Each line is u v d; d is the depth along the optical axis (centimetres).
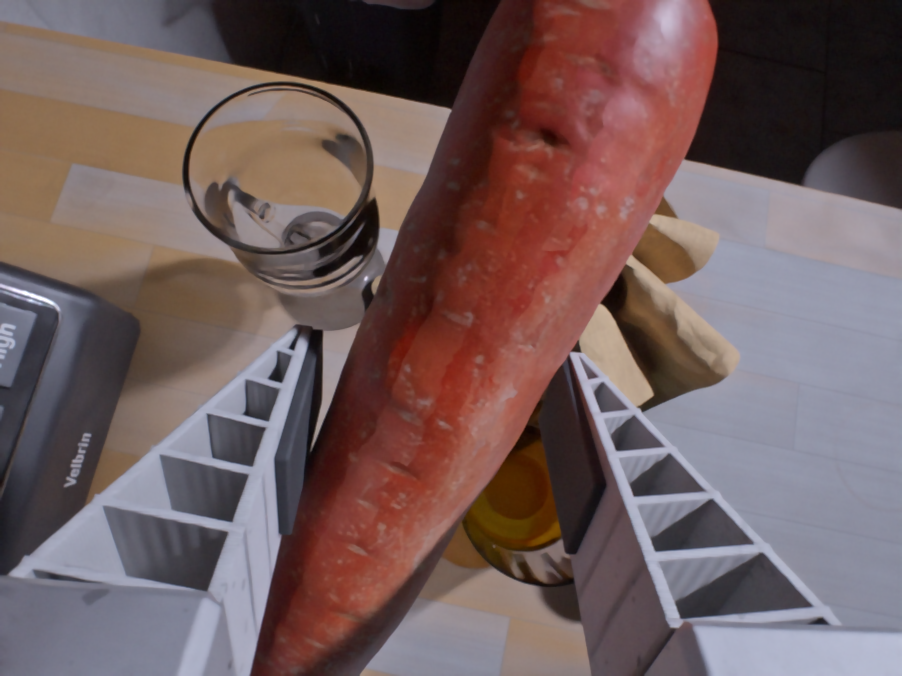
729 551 7.4
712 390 35.8
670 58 8.1
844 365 36.4
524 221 8.3
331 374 35.1
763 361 36.3
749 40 149.7
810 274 37.6
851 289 37.5
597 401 10.6
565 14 8.1
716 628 5.9
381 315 9.4
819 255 37.9
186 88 38.6
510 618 32.6
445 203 8.8
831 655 5.9
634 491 9.3
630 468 8.9
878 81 148.8
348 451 9.4
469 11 148.1
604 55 8.0
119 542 7.1
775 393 35.9
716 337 28.3
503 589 32.9
